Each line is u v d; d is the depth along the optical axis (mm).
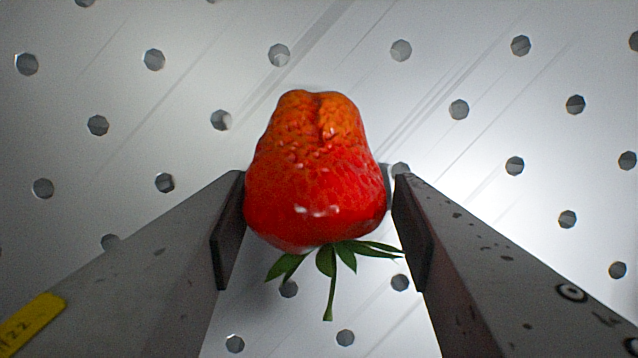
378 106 106
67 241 108
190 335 60
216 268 73
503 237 69
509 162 118
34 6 99
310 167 78
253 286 112
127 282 55
